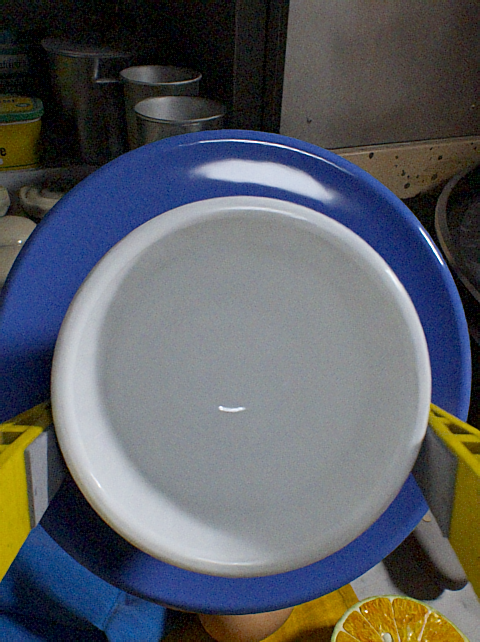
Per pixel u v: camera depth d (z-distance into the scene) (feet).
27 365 0.585
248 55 2.162
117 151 2.608
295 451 0.515
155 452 0.493
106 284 0.363
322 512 0.398
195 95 2.193
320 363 0.535
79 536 0.575
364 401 0.471
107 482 0.367
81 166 2.459
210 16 2.318
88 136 2.561
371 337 0.444
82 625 0.874
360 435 0.452
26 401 0.582
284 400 0.561
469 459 0.320
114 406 0.470
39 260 0.584
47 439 0.358
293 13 1.955
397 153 2.383
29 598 0.914
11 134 2.425
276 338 0.567
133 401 0.502
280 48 2.054
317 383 0.537
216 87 2.409
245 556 0.361
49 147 2.828
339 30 2.050
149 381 0.526
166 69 2.319
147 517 0.374
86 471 0.354
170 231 0.366
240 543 0.382
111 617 0.872
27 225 1.925
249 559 0.359
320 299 0.505
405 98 2.317
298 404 0.549
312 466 0.489
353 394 0.493
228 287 0.536
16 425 0.361
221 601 0.577
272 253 0.480
